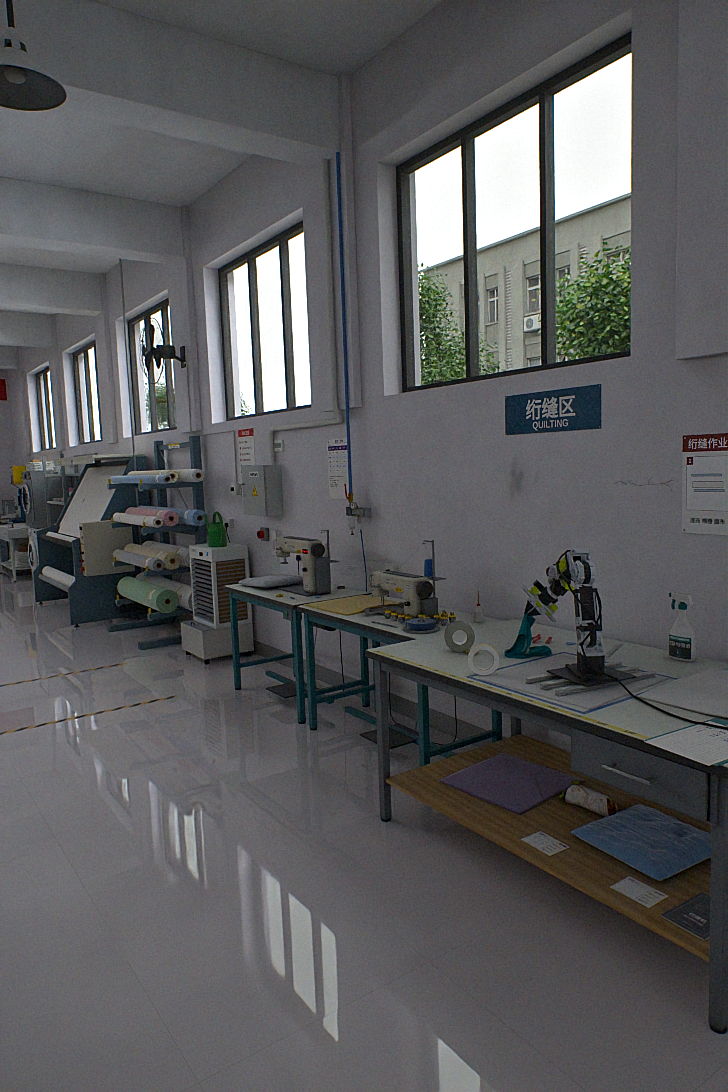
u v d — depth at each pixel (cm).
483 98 378.4
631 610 333.1
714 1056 202.5
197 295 690.6
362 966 243.9
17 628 804.9
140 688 565.6
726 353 285.0
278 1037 214.9
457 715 439.2
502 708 270.9
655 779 216.7
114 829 343.7
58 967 248.9
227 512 680.7
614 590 339.6
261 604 505.6
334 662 549.3
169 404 818.6
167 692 552.8
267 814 353.0
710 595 301.4
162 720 491.3
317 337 526.9
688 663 295.3
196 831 339.0
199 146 562.0
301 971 242.6
